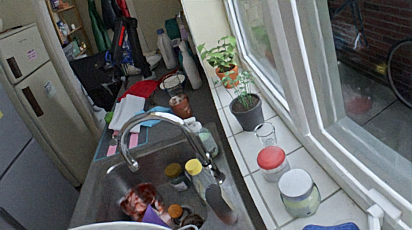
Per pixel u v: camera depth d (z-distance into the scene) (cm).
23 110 90.5
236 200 47.9
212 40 86.7
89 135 150.4
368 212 24.8
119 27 105.4
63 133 117.0
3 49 84.7
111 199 47.1
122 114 75.5
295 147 48.9
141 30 188.0
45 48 130.6
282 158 40.2
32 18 127.3
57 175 88.4
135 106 84.5
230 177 55.4
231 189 51.4
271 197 36.1
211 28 86.0
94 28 250.6
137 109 83.4
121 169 57.6
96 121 166.8
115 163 57.2
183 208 56.6
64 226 71.8
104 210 41.4
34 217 57.9
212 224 40.7
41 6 132.6
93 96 155.1
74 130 132.2
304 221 30.8
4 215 43.1
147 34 193.0
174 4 205.9
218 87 79.3
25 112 91.3
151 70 133.8
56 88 129.6
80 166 118.5
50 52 138.3
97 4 263.9
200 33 83.7
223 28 88.8
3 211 43.4
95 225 18.7
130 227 21.9
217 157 63.4
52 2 203.0
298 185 32.1
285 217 31.8
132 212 51.2
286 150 48.3
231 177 55.4
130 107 82.2
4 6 111.0
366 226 28.5
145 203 56.1
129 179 58.7
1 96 70.9
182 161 70.7
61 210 76.5
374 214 24.0
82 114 156.0
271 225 30.3
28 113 93.1
